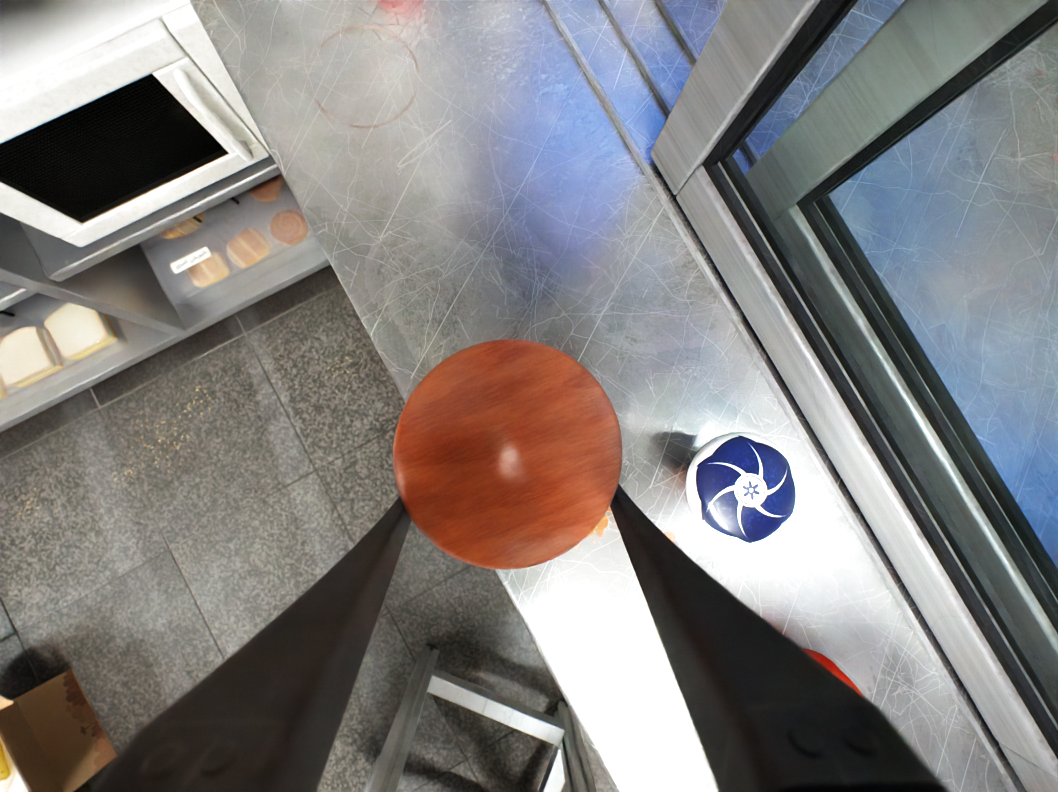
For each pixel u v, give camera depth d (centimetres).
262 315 123.8
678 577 11.2
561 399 15.2
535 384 15.1
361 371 123.5
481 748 116.8
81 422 119.9
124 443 119.9
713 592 10.6
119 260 99.2
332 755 115.4
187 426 120.8
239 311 123.7
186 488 119.5
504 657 118.7
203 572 117.9
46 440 119.3
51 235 77.7
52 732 104.5
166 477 119.5
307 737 7.9
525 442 15.1
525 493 15.1
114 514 118.3
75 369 108.3
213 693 8.0
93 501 118.4
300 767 7.7
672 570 11.5
